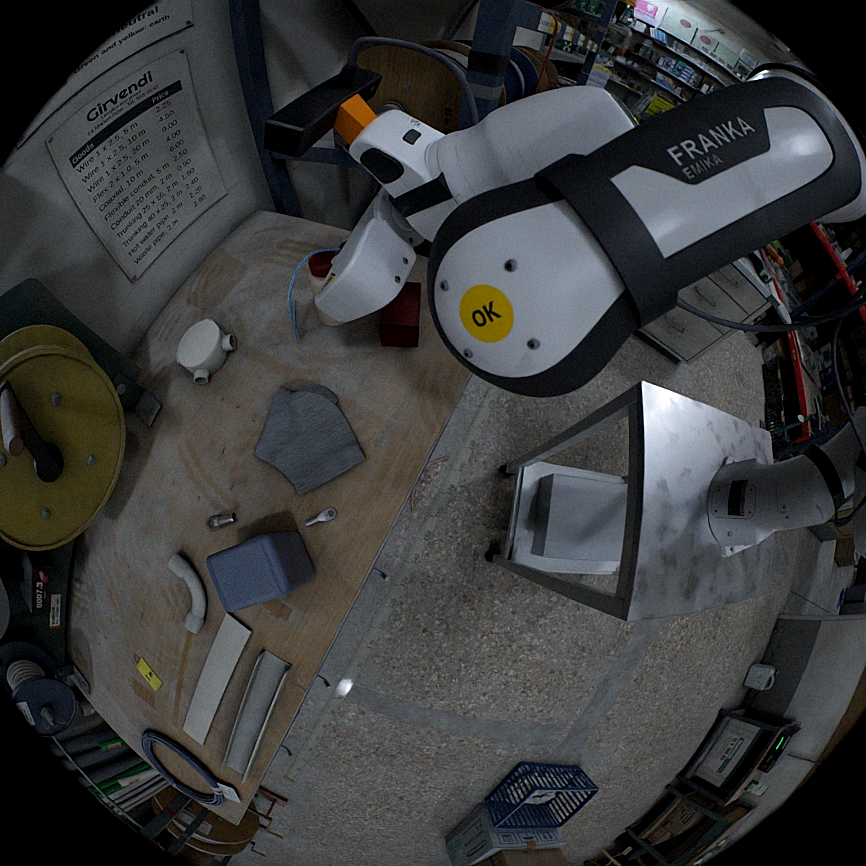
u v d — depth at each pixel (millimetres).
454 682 987
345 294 233
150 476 333
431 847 562
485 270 109
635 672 1024
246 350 406
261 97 267
